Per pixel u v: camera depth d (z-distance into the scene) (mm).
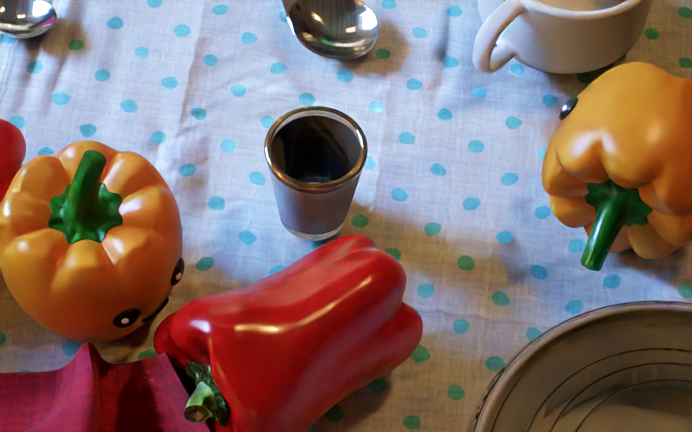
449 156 893
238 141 893
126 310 778
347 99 912
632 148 793
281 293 761
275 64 924
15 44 925
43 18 927
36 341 820
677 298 848
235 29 937
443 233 865
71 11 940
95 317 775
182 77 916
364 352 766
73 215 772
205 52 927
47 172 785
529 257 859
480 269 853
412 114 908
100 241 772
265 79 918
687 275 856
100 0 945
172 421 790
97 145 794
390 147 895
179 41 930
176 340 753
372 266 768
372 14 932
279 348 740
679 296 849
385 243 860
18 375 807
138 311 783
